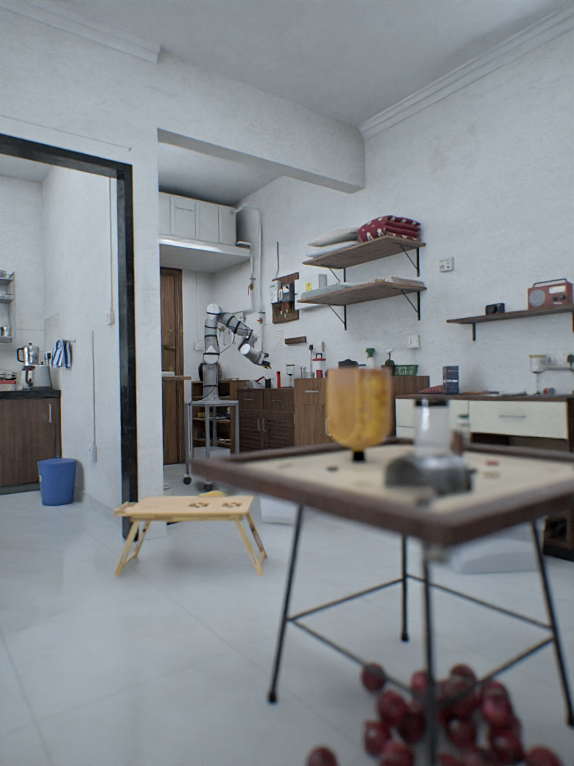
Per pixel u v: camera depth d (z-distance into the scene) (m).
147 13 2.690
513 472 1.276
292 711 1.369
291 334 4.757
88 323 3.727
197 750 1.230
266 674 1.545
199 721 1.335
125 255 2.855
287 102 3.539
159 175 4.776
